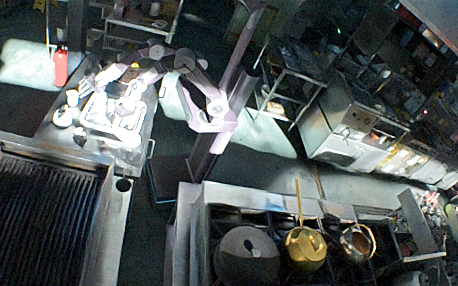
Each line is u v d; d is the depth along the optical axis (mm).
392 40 2093
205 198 1098
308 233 1006
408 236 1847
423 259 1204
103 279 928
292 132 3415
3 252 664
